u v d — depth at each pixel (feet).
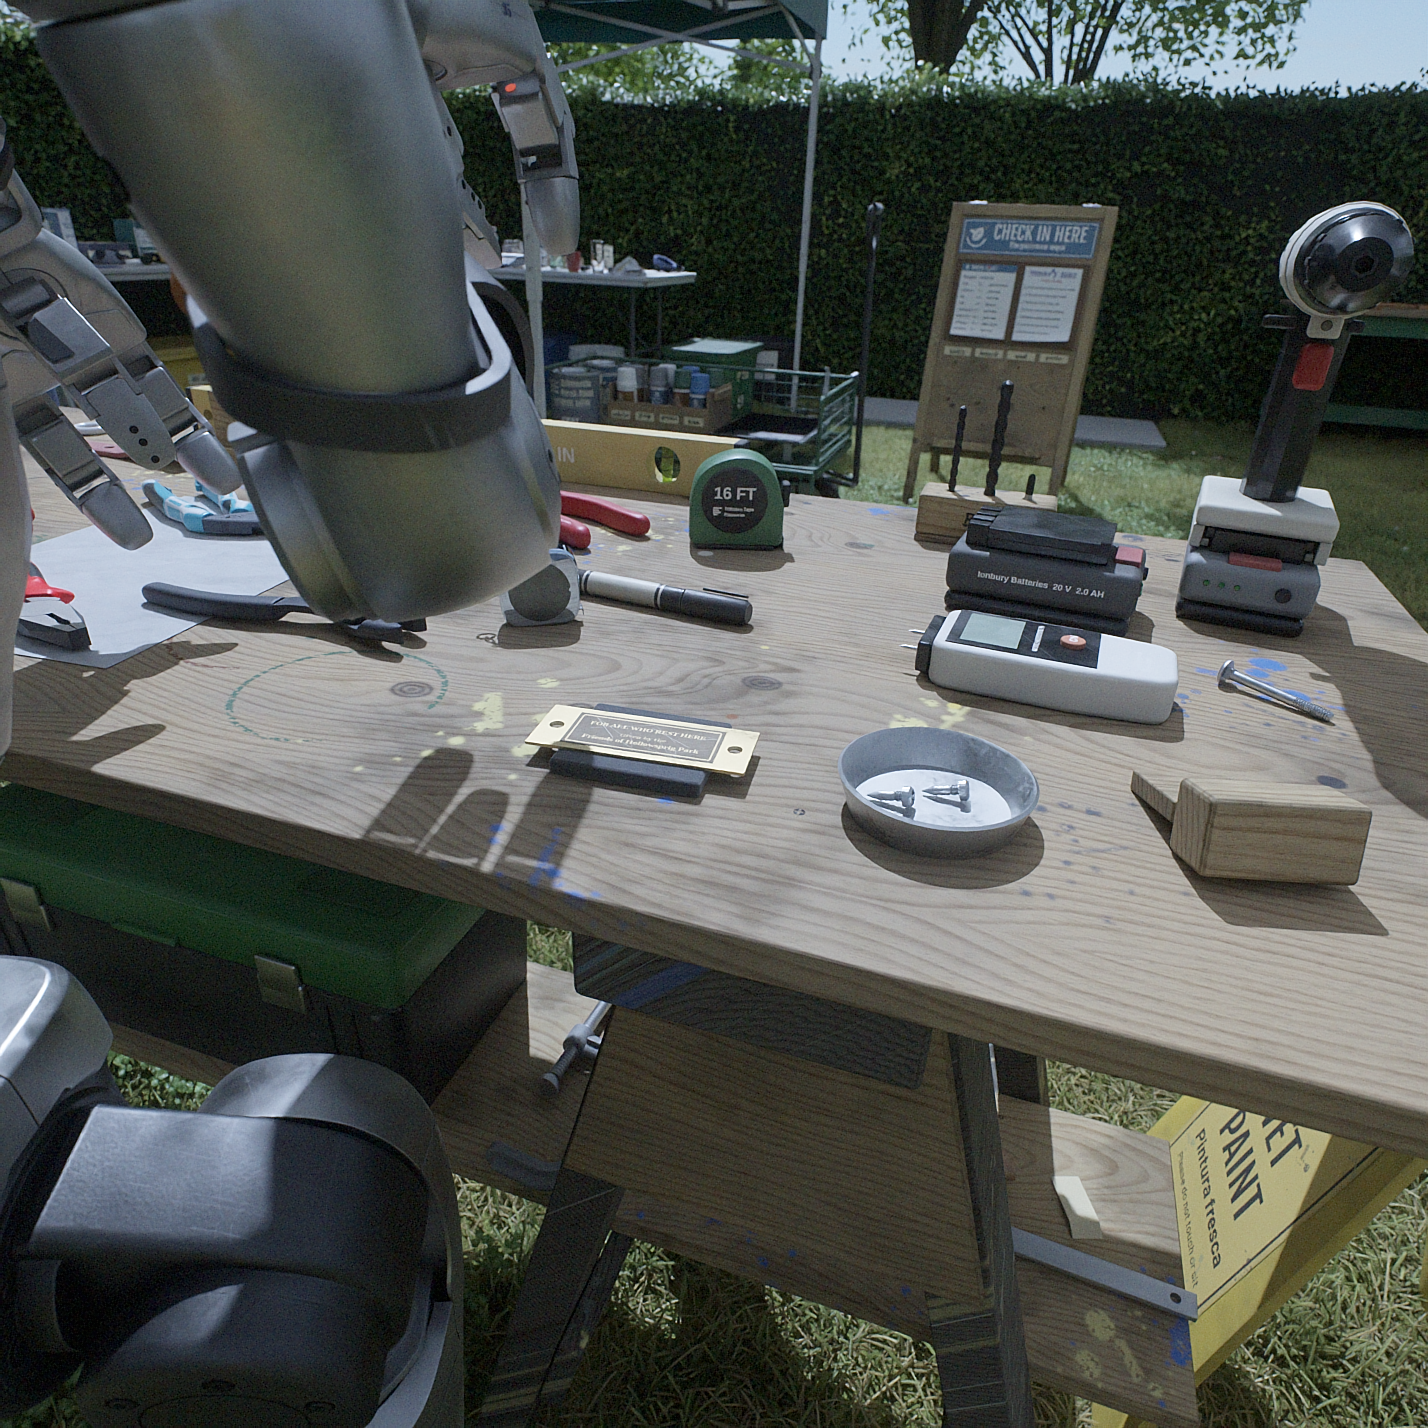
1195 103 16.046
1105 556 1.893
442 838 1.225
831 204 18.443
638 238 19.901
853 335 19.343
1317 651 1.904
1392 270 1.462
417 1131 1.135
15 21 14.179
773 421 10.341
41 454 1.613
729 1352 2.995
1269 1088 0.934
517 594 1.832
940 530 2.463
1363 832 1.143
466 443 0.690
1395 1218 3.435
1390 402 16.822
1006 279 11.351
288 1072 1.100
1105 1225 2.477
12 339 1.477
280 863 2.669
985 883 1.181
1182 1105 3.140
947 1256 1.567
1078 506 12.106
